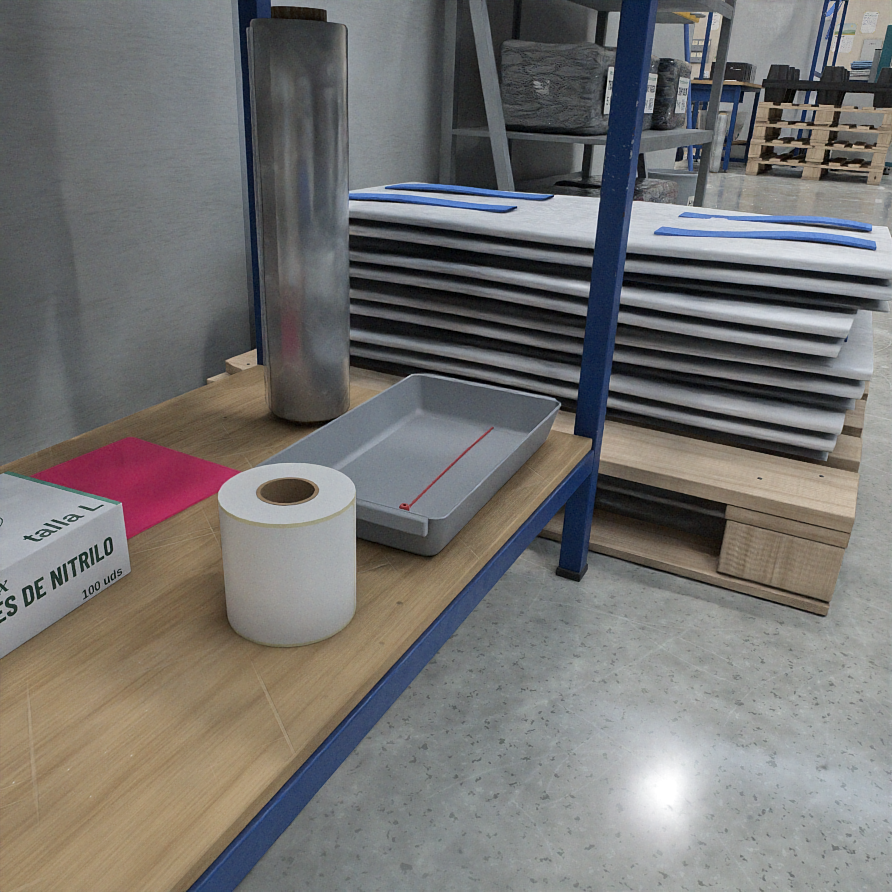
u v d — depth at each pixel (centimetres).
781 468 108.6
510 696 86.5
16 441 115.6
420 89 191.5
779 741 82.1
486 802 73.5
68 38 109.3
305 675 57.3
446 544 73.3
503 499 83.4
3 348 110.7
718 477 105.2
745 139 880.9
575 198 158.4
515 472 88.0
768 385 117.9
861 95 792.5
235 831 46.2
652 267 114.9
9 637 57.8
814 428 109.8
